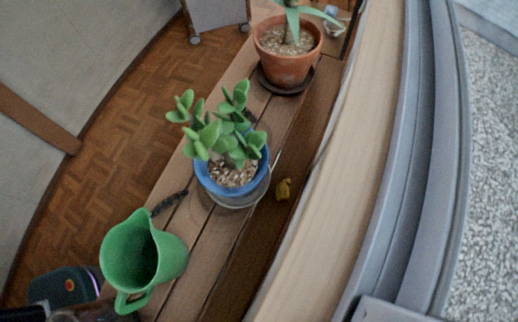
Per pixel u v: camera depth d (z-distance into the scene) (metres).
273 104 0.544
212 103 0.562
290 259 0.219
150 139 1.222
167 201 0.462
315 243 0.222
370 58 0.302
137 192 1.118
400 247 0.195
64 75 1.008
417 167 0.222
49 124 1.000
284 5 0.380
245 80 0.282
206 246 0.441
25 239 1.046
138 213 0.328
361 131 0.261
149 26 1.408
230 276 0.416
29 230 1.065
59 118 1.080
